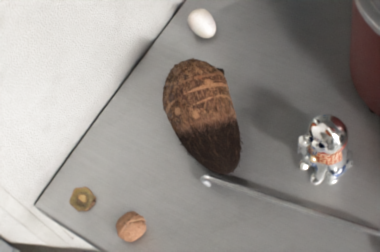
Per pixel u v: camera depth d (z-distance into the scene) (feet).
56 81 2.735
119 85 3.223
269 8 3.275
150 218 2.765
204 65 2.776
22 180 2.799
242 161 2.823
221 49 3.192
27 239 3.023
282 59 3.080
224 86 2.758
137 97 3.138
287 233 2.595
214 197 2.756
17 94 2.531
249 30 3.221
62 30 2.624
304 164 2.705
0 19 2.262
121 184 2.889
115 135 3.042
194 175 2.836
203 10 3.186
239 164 2.724
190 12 3.373
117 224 2.683
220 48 3.196
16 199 2.813
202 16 3.159
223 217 2.696
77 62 2.817
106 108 3.142
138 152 2.963
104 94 3.131
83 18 2.720
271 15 3.246
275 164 2.780
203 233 2.675
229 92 3.039
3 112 2.496
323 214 2.489
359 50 2.540
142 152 2.959
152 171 2.892
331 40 3.081
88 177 2.946
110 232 2.767
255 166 2.796
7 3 2.259
